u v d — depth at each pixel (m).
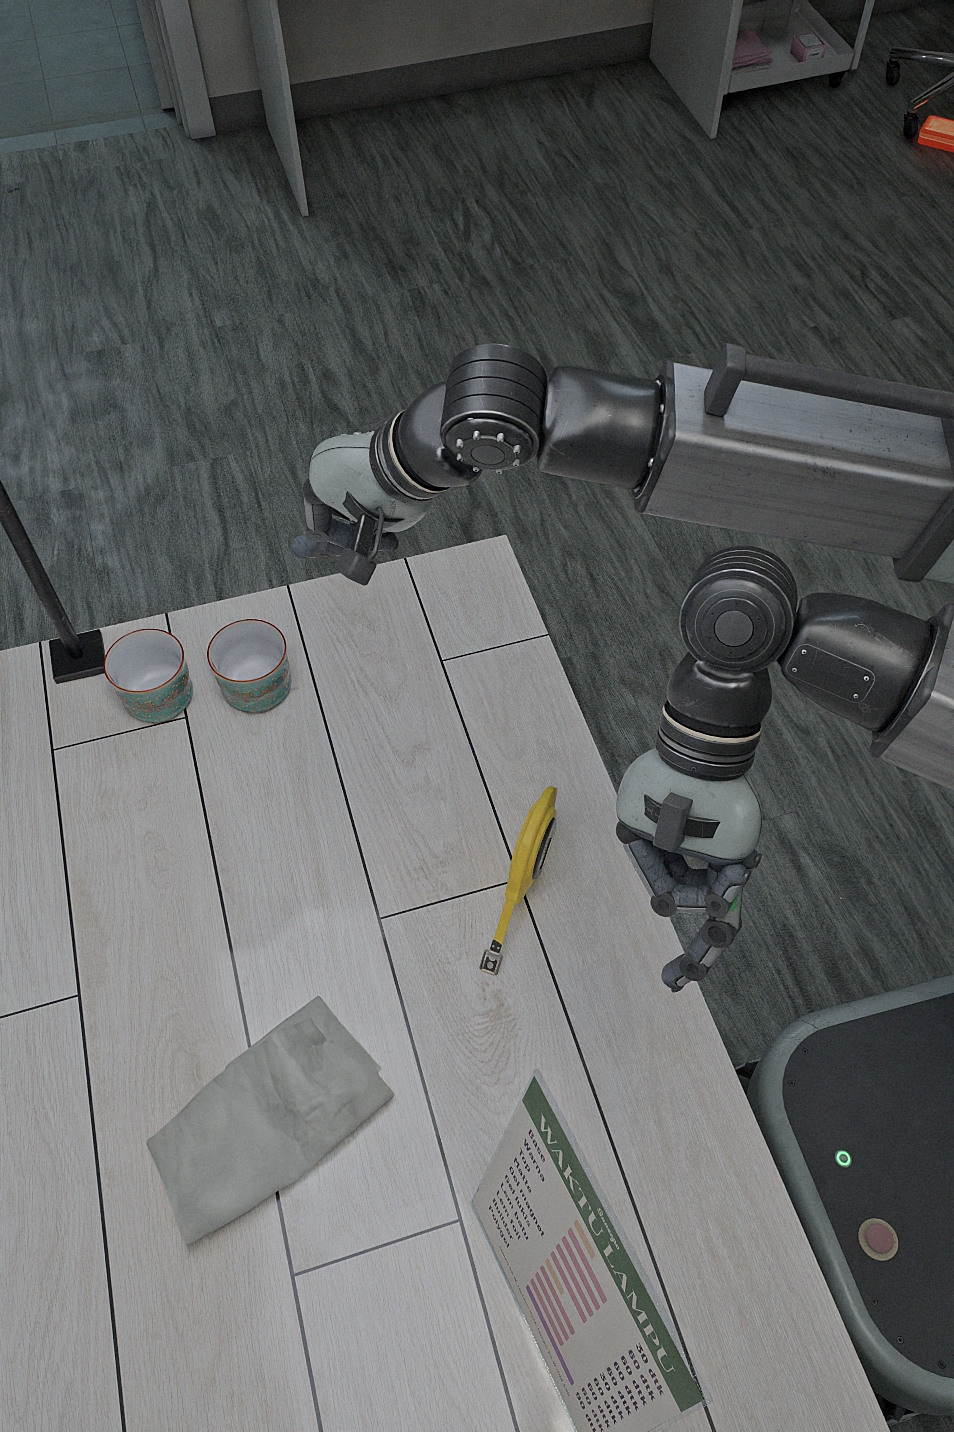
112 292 2.934
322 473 0.787
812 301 2.888
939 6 3.689
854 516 0.725
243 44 3.170
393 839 1.228
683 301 2.895
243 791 1.263
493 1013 1.121
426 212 3.116
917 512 0.719
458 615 1.398
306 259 3.005
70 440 2.636
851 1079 1.553
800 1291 0.985
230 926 1.174
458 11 3.270
